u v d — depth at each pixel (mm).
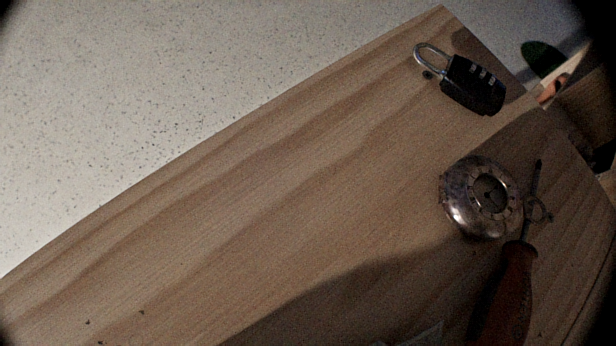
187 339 121
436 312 138
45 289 118
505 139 177
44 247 123
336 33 1149
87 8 1041
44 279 119
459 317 139
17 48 950
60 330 114
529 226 160
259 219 141
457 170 150
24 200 800
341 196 150
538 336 141
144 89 963
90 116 909
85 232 128
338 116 165
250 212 142
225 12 1110
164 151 907
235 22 1100
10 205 788
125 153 888
